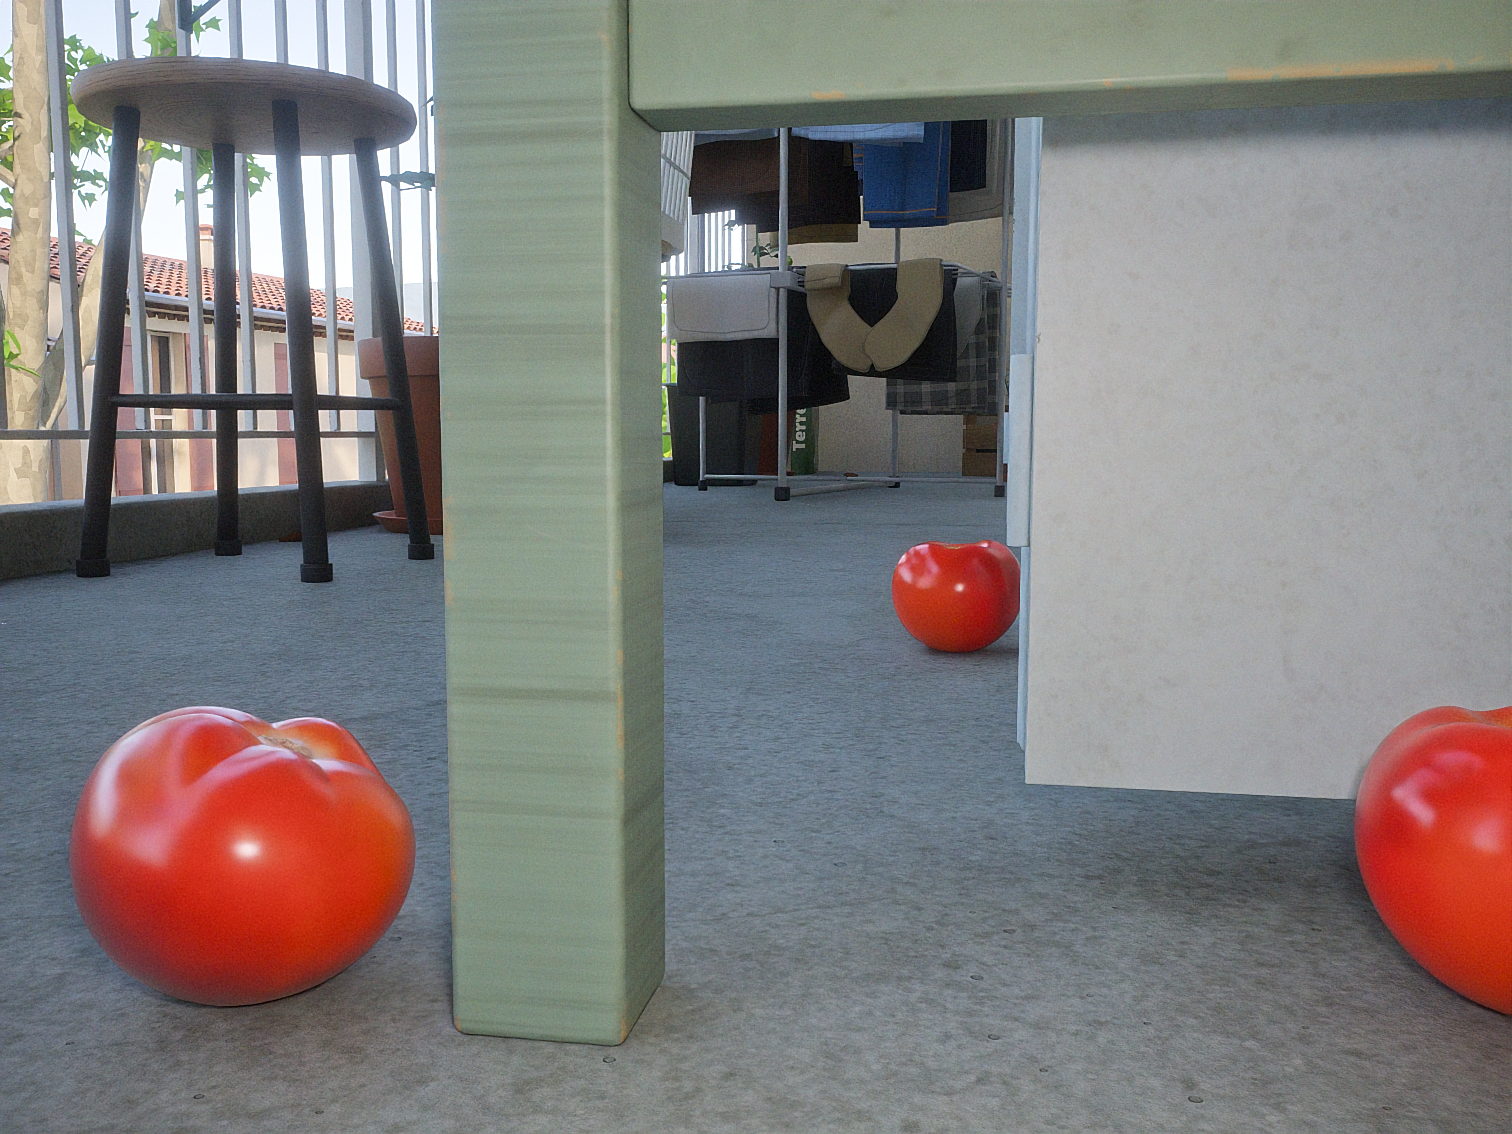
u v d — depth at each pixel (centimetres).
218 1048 29.6
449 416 28.6
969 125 277.3
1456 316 37.5
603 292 27.7
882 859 42.6
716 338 279.9
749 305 276.0
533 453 28.3
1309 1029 30.6
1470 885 28.9
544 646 28.7
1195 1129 26.2
